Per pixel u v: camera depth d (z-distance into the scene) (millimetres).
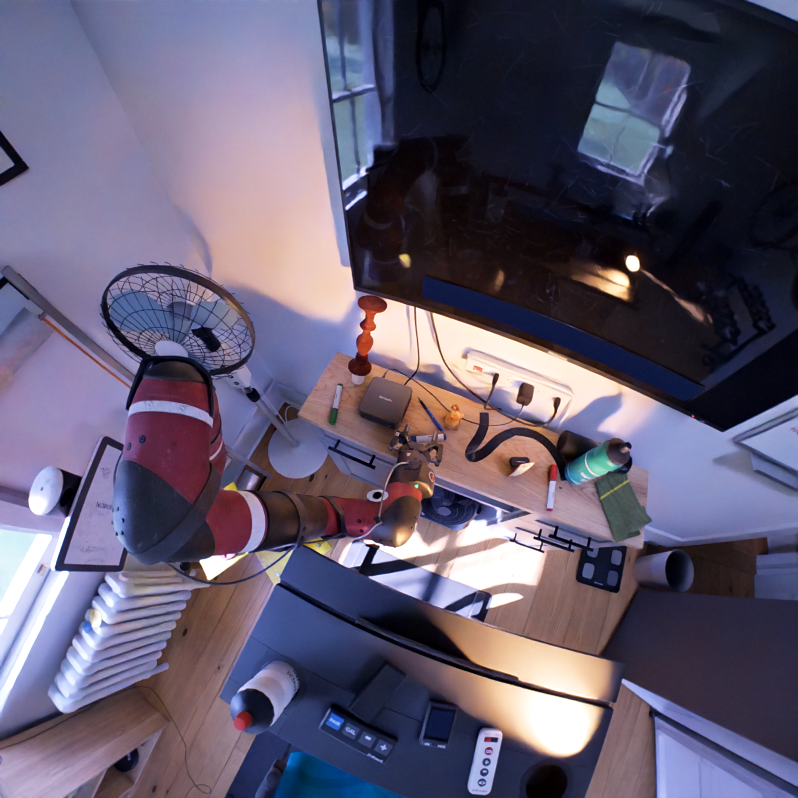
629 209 282
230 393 1348
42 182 374
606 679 366
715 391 407
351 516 566
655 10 118
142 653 871
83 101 360
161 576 1051
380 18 208
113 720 729
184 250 827
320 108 377
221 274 944
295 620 451
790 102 109
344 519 567
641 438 719
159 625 979
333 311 879
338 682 398
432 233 458
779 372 302
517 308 507
